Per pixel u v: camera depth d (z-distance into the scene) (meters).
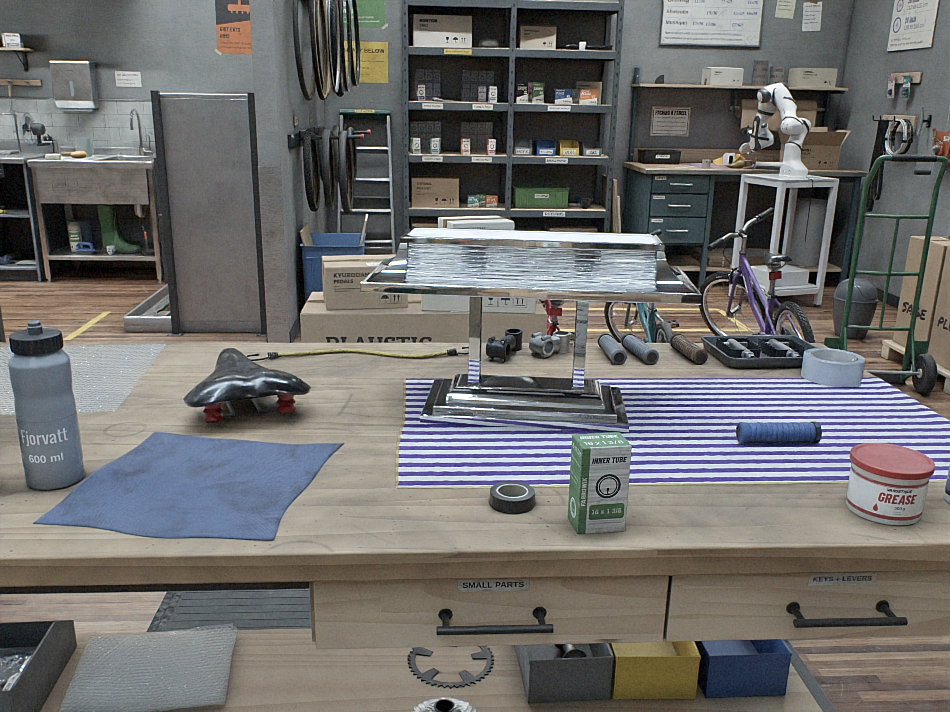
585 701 1.694
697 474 1.224
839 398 1.553
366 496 1.139
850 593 1.109
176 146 4.776
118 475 1.185
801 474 1.231
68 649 1.785
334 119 6.717
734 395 1.558
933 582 1.112
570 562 1.022
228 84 6.592
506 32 6.556
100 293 6.054
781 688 1.716
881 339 5.254
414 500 1.131
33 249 6.858
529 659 1.658
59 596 2.421
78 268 6.887
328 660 1.802
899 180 6.057
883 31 6.264
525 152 6.473
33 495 1.124
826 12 6.705
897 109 6.081
